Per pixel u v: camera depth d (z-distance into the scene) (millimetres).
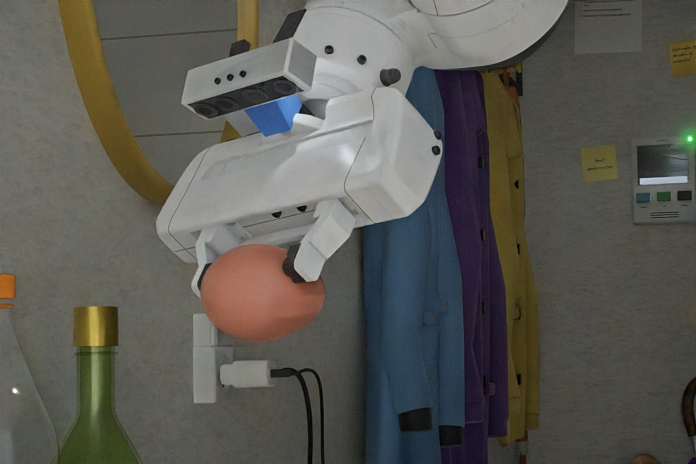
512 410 3007
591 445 3771
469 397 2665
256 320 1006
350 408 2385
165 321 1726
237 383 1794
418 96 2465
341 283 2366
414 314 2345
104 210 1590
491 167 3056
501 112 3140
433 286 2448
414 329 2344
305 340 2191
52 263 1478
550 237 3829
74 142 1532
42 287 1457
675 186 3740
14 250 1410
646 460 3674
